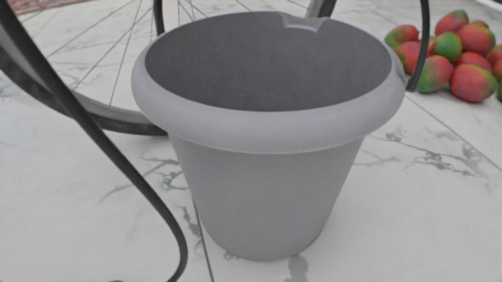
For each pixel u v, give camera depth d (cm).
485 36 72.0
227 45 40.2
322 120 18.7
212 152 23.3
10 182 50.3
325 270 37.1
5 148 58.4
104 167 53.5
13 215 44.2
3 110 71.4
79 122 15.3
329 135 18.9
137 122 54.8
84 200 47.1
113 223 43.5
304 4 144.4
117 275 36.8
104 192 48.5
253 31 40.0
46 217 44.1
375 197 46.4
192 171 28.2
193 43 36.8
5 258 37.7
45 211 45.1
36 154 56.7
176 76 35.5
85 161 54.8
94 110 50.2
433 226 41.4
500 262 35.3
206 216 34.7
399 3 149.5
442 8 145.1
